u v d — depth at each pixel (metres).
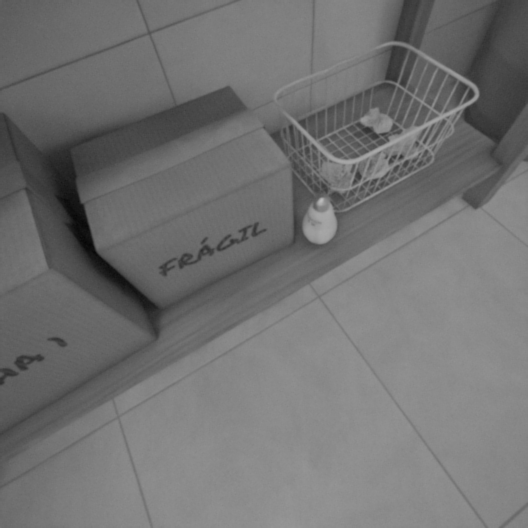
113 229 0.375
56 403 0.475
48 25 0.408
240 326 0.653
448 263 0.683
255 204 0.434
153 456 0.551
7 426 0.450
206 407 0.583
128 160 0.429
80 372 0.450
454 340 0.605
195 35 0.507
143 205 0.389
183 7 0.470
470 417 0.541
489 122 0.772
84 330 0.383
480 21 0.833
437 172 0.631
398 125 0.700
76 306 0.343
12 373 0.367
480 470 0.504
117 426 0.579
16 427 0.463
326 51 0.658
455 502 0.488
